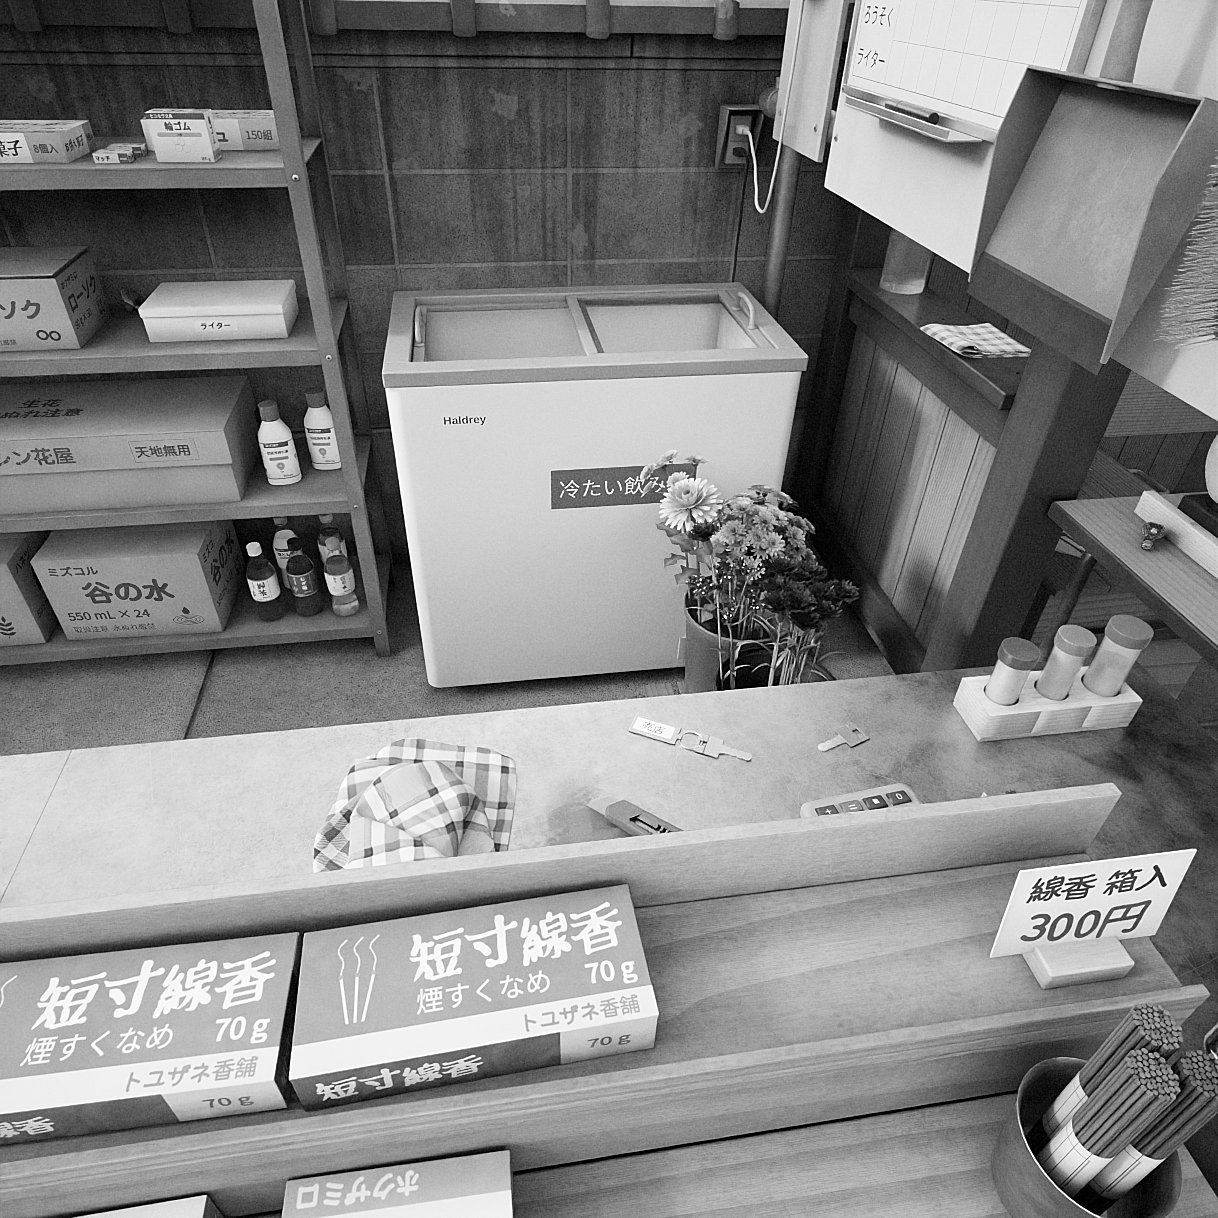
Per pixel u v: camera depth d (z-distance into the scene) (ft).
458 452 5.231
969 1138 1.367
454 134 5.876
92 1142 1.136
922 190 3.796
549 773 2.352
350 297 6.441
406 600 7.510
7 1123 1.087
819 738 2.480
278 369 6.694
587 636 6.317
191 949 1.252
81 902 1.242
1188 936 1.991
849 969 1.354
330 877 1.284
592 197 6.265
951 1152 1.350
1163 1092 1.006
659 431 5.349
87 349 5.217
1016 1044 1.304
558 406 5.141
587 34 5.419
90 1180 1.111
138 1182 1.138
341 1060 1.128
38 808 2.222
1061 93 2.707
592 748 2.431
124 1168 1.104
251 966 1.233
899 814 1.401
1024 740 2.489
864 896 1.461
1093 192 2.538
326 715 6.352
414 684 6.643
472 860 1.314
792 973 1.347
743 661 5.203
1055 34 2.843
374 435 7.119
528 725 2.499
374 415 7.049
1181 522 4.093
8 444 5.422
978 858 1.507
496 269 6.475
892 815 1.400
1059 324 2.620
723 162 6.230
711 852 1.372
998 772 2.388
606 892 1.339
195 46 5.310
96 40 5.219
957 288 6.645
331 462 6.279
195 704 6.422
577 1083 1.171
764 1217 1.275
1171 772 2.401
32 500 5.700
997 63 3.157
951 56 3.444
